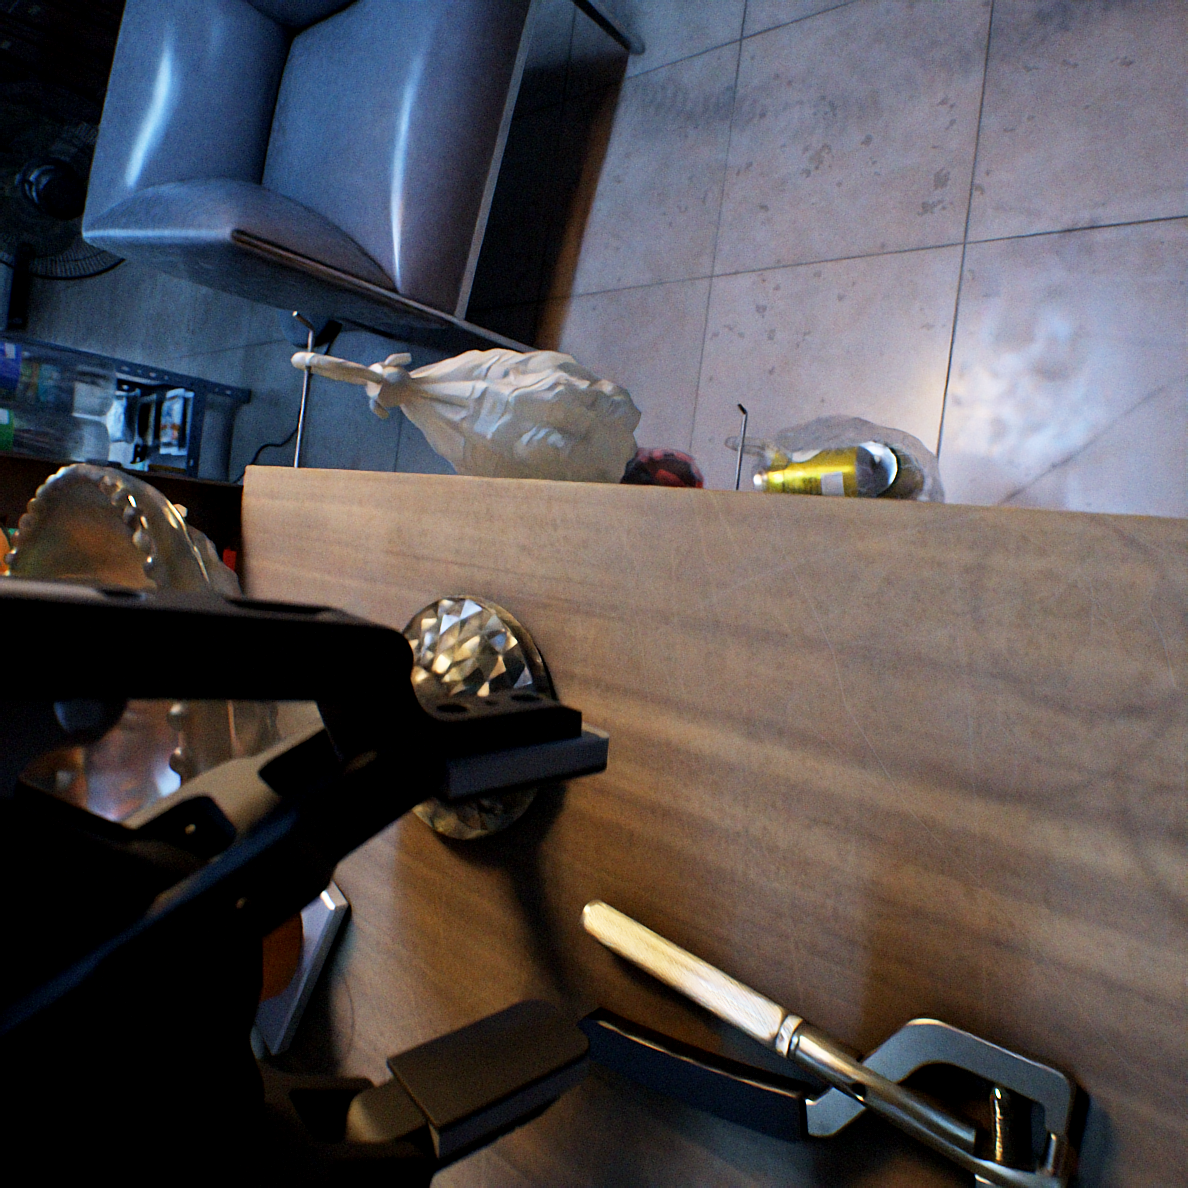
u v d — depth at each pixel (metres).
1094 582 0.192
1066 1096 0.183
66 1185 0.093
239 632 0.104
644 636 0.277
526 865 0.308
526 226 1.742
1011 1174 0.186
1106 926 0.187
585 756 0.149
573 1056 0.157
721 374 1.410
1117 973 0.185
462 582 0.338
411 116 1.274
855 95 1.271
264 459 2.427
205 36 1.412
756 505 0.252
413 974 0.348
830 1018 0.229
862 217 1.256
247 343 2.537
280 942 0.378
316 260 1.192
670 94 1.508
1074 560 0.195
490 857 0.320
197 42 1.409
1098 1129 0.185
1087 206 1.055
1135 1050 0.182
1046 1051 0.193
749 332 1.378
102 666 0.094
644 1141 0.267
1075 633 0.194
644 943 0.258
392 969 0.358
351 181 1.326
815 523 0.239
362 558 0.385
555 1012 0.171
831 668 0.234
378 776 0.120
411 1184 0.131
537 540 0.311
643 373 1.520
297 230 1.183
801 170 1.327
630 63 1.575
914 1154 0.212
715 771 0.257
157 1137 0.105
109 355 3.332
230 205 1.165
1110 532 0.190
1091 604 0.192
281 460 2.361
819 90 1.312
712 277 1.431
